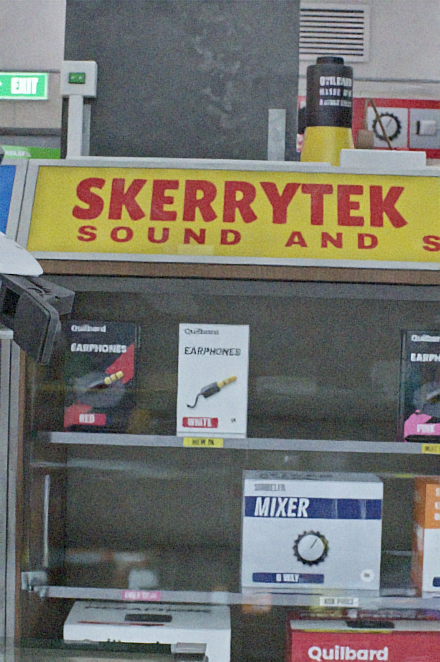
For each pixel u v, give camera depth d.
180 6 2.574
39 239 2.379
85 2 2.577
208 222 2.398
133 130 2.579
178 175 2.454
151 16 2.575
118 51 2.577
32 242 2.376
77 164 2.466
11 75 9.829
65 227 2.393
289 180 2.448
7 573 2.366
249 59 2.573
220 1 2.572
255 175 2.454
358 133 2.526
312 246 2.370
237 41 2.573
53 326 1.002
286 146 2.574
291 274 2.350
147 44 2.576
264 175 2.454
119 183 2.445
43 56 9.853
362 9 9.779
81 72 2.545
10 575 2.366
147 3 2.575
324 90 3.067
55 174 2.456
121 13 2.576
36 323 1.010
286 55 2.571
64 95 2.551
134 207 2.416
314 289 2.349
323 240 2.377
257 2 2.571
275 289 2.350
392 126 9.803
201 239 2.379
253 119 2.574
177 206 2.417
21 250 1.087
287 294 2.350
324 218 2.403
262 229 2.390
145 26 2.576
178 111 2.577
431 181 2.447
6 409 2.361
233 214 2.407
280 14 2.570
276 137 2.571
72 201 2.424
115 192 2.434
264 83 2.573
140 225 2.395
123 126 2.579
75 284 2.357
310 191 2.435
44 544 2.332
